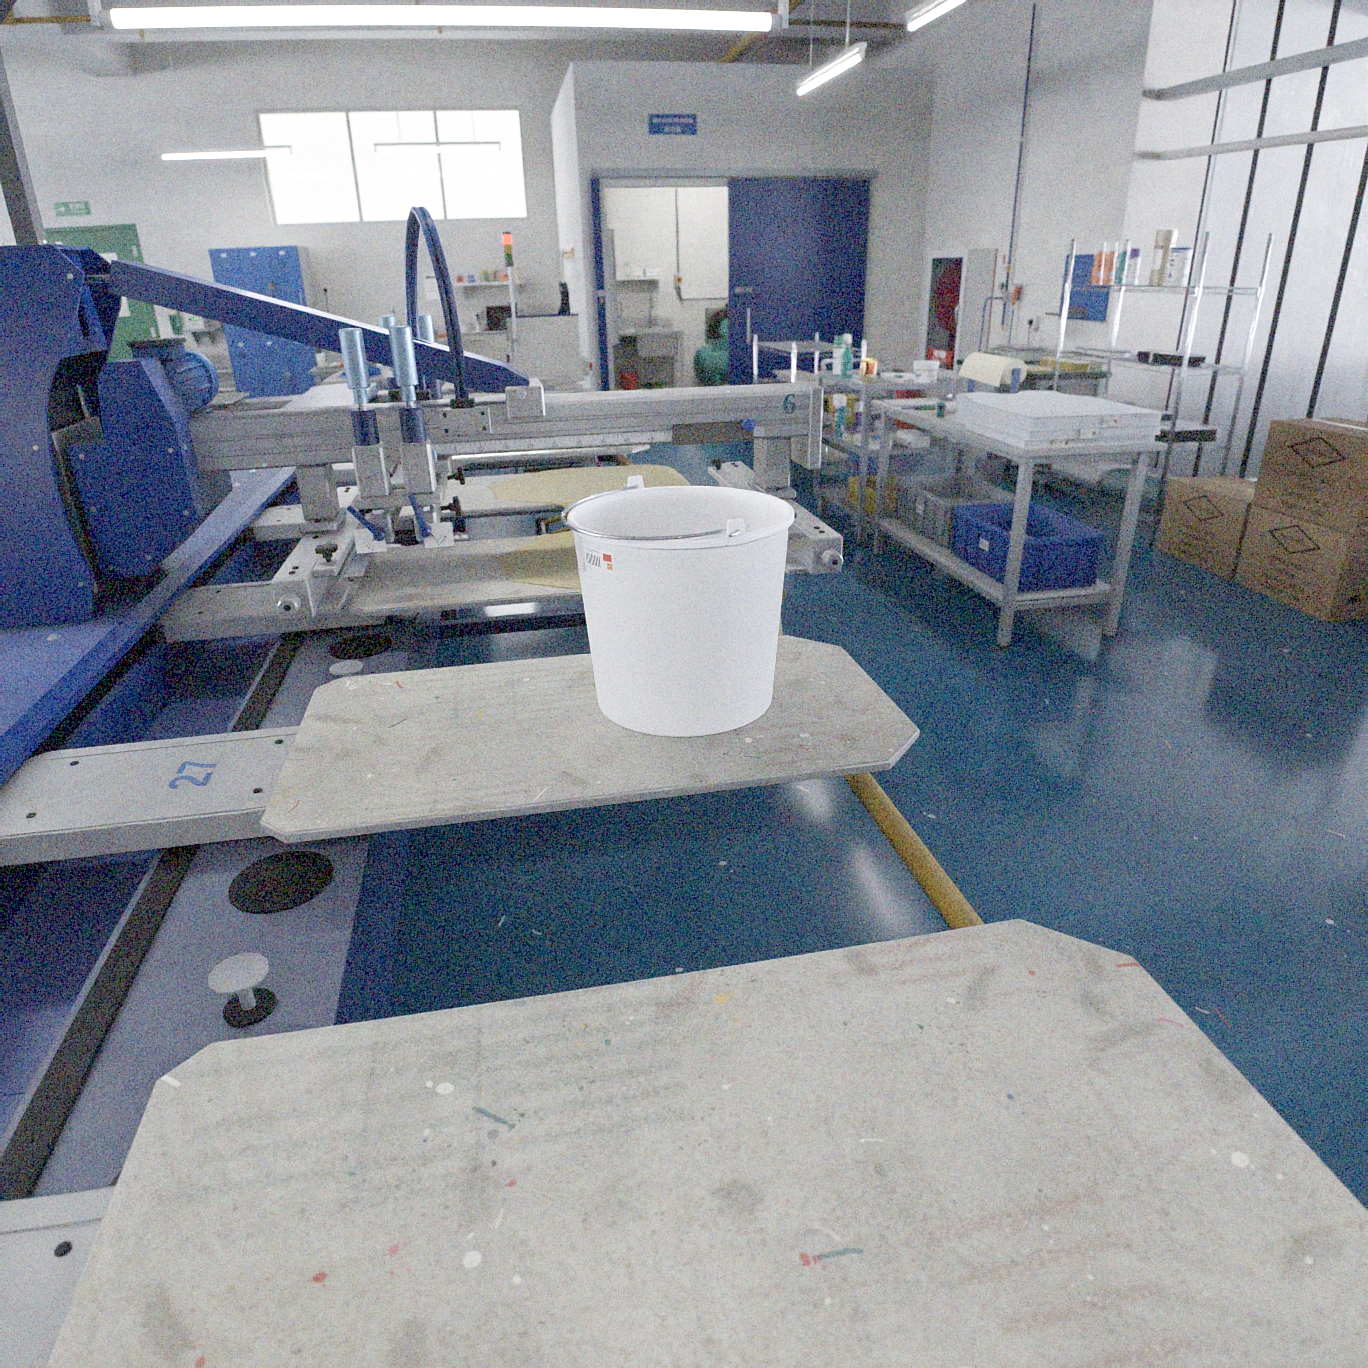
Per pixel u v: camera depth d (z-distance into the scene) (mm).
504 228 9988
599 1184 626
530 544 2123
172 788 1187
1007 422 3448
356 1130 669
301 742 1241
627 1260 575
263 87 8988
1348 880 2258
